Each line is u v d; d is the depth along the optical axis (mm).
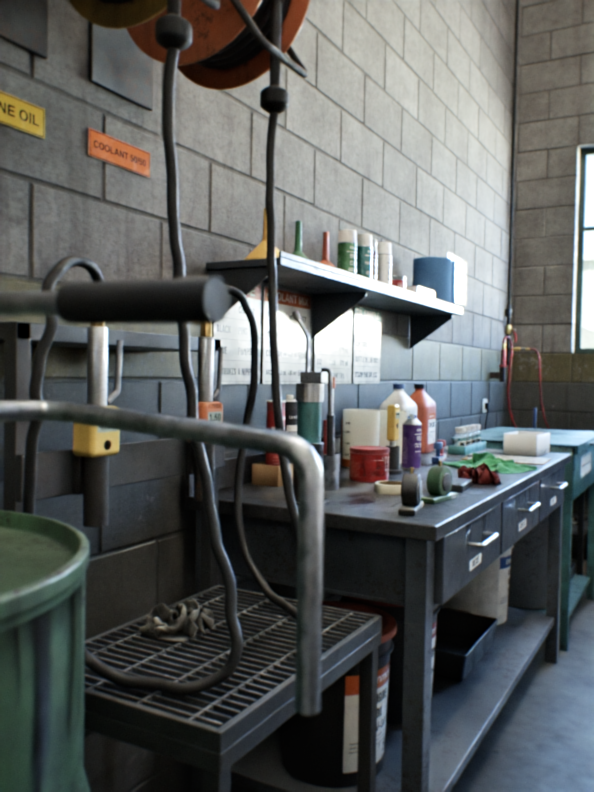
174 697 1136
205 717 1080
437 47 3573
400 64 3161
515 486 2220
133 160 1712
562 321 4983
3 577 742
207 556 1699
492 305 4636
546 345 5036
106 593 1683
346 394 2782
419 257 3443
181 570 1926
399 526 1606
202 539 1706
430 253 3576
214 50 1455
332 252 2642
